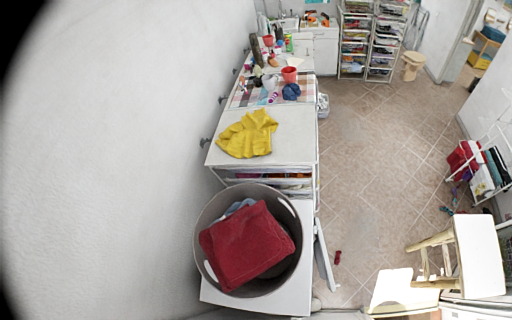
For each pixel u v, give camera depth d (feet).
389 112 7.736
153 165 2.360
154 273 2.243
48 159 0.914
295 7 7.108
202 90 3.472
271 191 2.433
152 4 1.694
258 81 3.838
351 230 5.672
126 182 1.886
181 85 2.801
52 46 0.703
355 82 8.911
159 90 2.310
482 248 2.700
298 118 3.368
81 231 1.248
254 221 2.048
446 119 7.320
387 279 4.871
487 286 2.362
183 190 3.087
